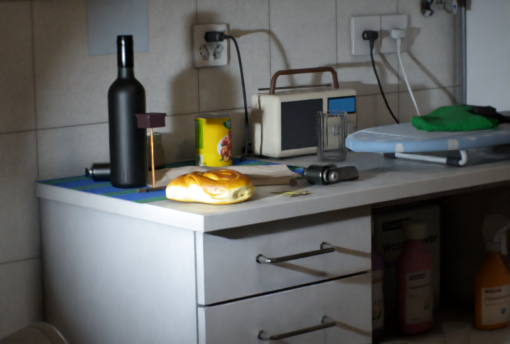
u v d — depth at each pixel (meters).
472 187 2.833
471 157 2.966
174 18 2.935
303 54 3.175
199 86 2.994
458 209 3.321
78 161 2.817
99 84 2.832
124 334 2.584
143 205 2.474
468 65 3.454
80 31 2.790
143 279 2.517
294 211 2.476
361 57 3.291
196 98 2.992
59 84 2.771
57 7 2.751
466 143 2.788
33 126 2.742
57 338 1.849
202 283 2.387
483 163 2.875
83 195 2.622
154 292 2.495
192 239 2.391
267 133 2.976
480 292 3.117
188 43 2.965
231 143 2.903
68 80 2.784
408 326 3.098
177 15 2.939
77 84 2.798
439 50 3.460
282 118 2.959
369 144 2.768
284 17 3.128
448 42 3.478
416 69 3.414
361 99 3.304
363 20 3.272
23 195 2.743
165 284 2.466
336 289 2.586
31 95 2.733
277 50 3.124
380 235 3.180
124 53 2.610
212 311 2.403
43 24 2.734
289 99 2.967
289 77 3.154
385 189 2.616
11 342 1.773
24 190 2.743
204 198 2.451
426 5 3.399
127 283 2.558
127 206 2.513
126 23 2.858
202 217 2.347
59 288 2.744
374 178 2.706
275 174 2.759
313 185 2.636
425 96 3.443
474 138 2.797
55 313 2.766
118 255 2.571
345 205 2.554
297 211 2.480
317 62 3.204
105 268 2.609
